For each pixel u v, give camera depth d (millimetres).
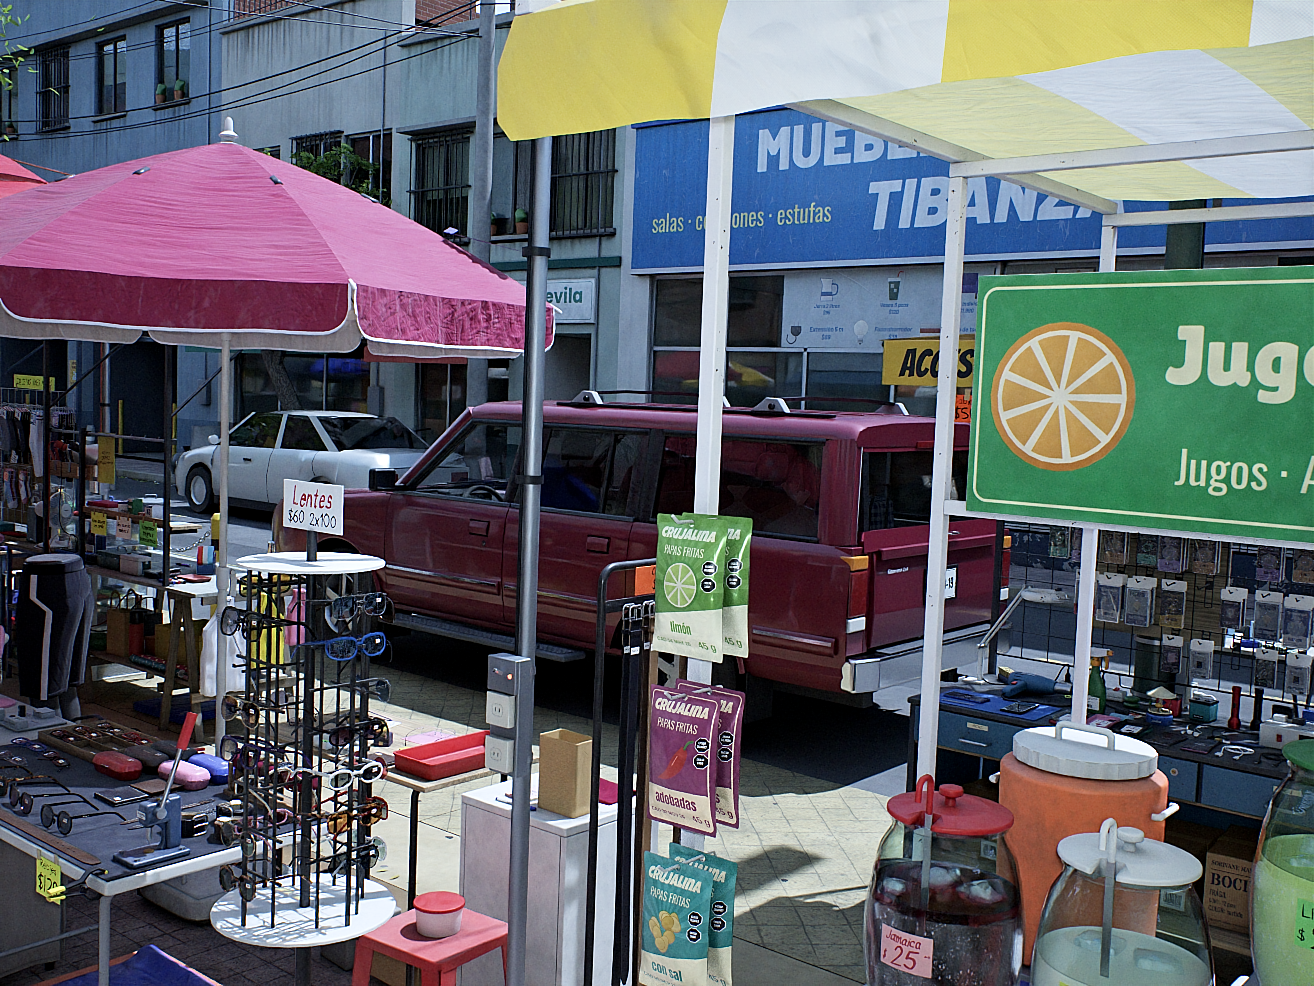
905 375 4228
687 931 1678
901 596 6426
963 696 4611
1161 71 1689
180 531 6574
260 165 4114
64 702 5498
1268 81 1728
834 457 6242
